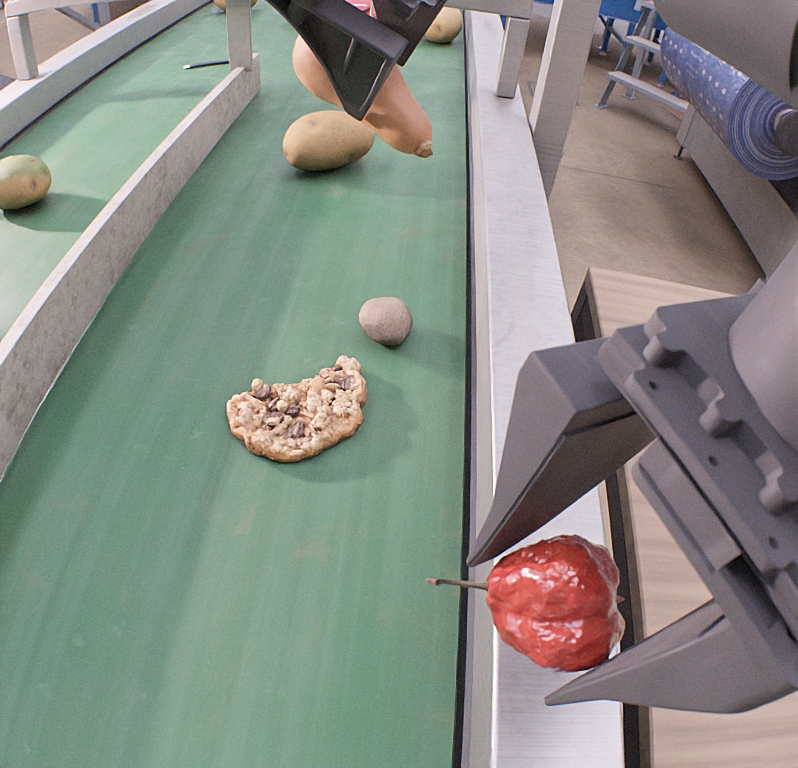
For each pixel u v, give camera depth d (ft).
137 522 0.983
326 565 0.968
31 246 1.513
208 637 0.860
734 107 4.726
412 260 1.574
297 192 1.778
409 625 0.907
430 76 2.655
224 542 0.977
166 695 0.787
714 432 0.350
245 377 1.240
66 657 0.799
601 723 0.667
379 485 1.086
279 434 1.102
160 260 1.497
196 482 1.053
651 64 13.332
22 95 1.986
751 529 0.305
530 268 1.321
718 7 0.329
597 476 0.561
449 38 3.018
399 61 1.229
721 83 4.903
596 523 0.878
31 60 2.050
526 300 1.239
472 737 0.758
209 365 1.254
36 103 2.100
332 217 1.691
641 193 7.797
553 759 0.634
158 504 1.013
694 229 7.278
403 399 1.235
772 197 6.004
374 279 1.504
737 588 0.320
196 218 1.644
